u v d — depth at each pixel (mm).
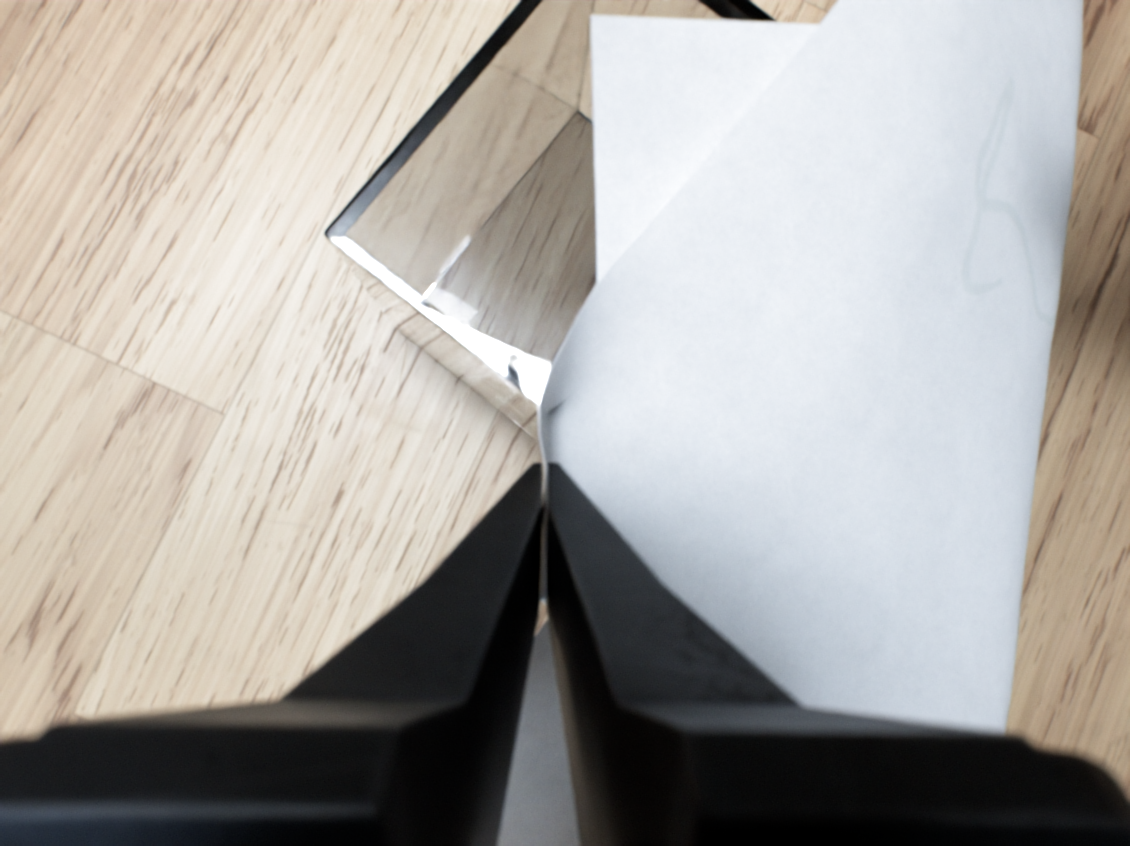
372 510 207
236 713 57
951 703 156
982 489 159
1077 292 221
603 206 122
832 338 135
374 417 209
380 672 75
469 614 84
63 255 210
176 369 208
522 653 105
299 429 208
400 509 207
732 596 137
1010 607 169
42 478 204
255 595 204
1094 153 224
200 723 51
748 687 74
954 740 51
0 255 209
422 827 60
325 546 206
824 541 141
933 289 143
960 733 51
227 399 208
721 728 52
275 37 217
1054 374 218
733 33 122
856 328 136
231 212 212
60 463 205
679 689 73
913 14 132
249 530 205
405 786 54
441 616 84
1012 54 153
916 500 149
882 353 140
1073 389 218
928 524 151
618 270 122
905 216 136
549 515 109
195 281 210
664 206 121
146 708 200
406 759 53
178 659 202
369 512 207
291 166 214
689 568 135
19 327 207
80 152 212
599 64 117
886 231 135
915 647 151
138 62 215
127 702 200
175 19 217
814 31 123
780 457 135
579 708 93
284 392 209
